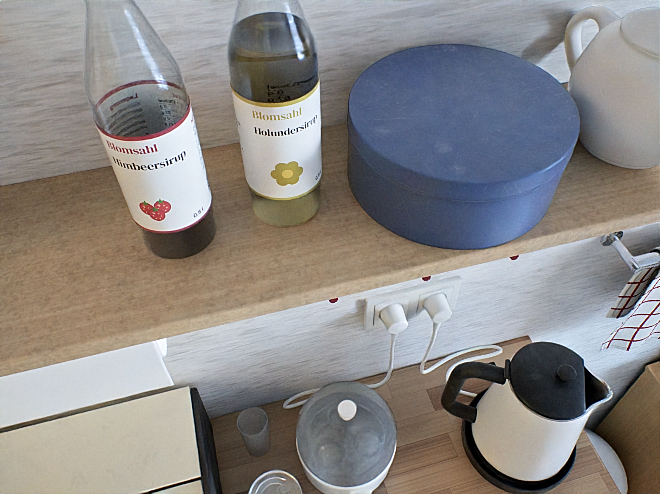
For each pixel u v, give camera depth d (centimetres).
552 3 55.8
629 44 48.0
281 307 45.9
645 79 46.7
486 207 44.2
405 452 95.3
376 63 52.3
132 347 59.4
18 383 58.2
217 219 50.7
